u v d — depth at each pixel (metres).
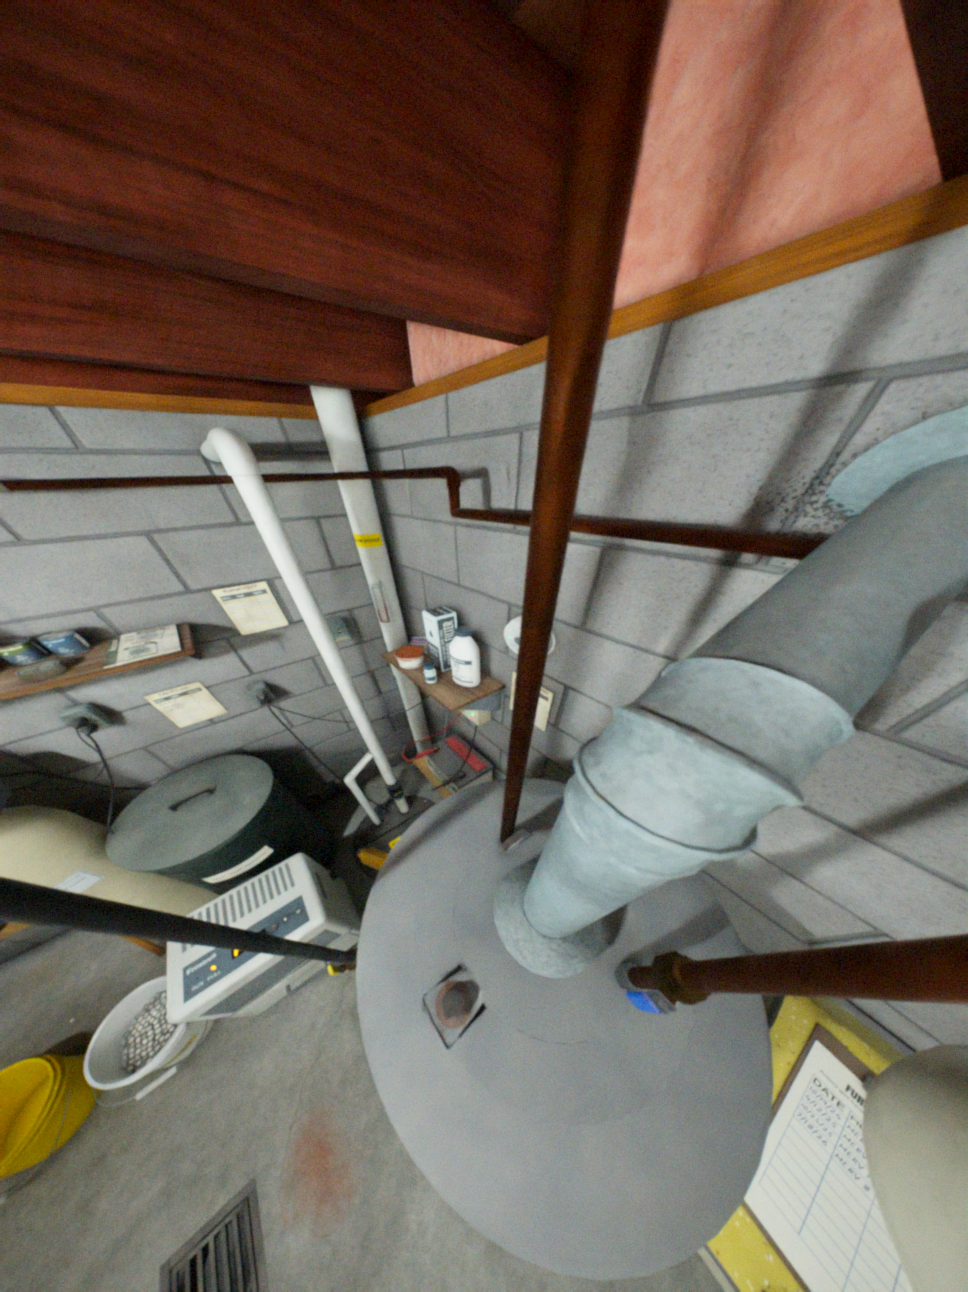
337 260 0.313
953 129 0.185
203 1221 0.795
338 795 1.850
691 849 0.128
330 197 0.290
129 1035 1.000
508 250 0.384
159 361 0.517
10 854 0.770
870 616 0.155
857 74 0.233
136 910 0.264
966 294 0.218
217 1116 0.926
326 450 0.896
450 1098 0.355
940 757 0.340
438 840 0.605
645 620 0.516
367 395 0.998
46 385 0.679
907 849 0.397
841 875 0.474
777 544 0.273
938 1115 0.165
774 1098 0.520
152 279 0.472
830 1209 0.440
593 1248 0.285
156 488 0.751
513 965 0.449
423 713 1.676
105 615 0.828
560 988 0.428
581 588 0.582
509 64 0.305
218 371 0.558
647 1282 0.723
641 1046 0.383
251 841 1.038
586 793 0.166
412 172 0.309
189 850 0.907
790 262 0.279
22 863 0.787
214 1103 0.945
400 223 0.323
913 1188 0.159
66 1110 0.879
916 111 0.224
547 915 0.336
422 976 0.442
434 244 0.345
